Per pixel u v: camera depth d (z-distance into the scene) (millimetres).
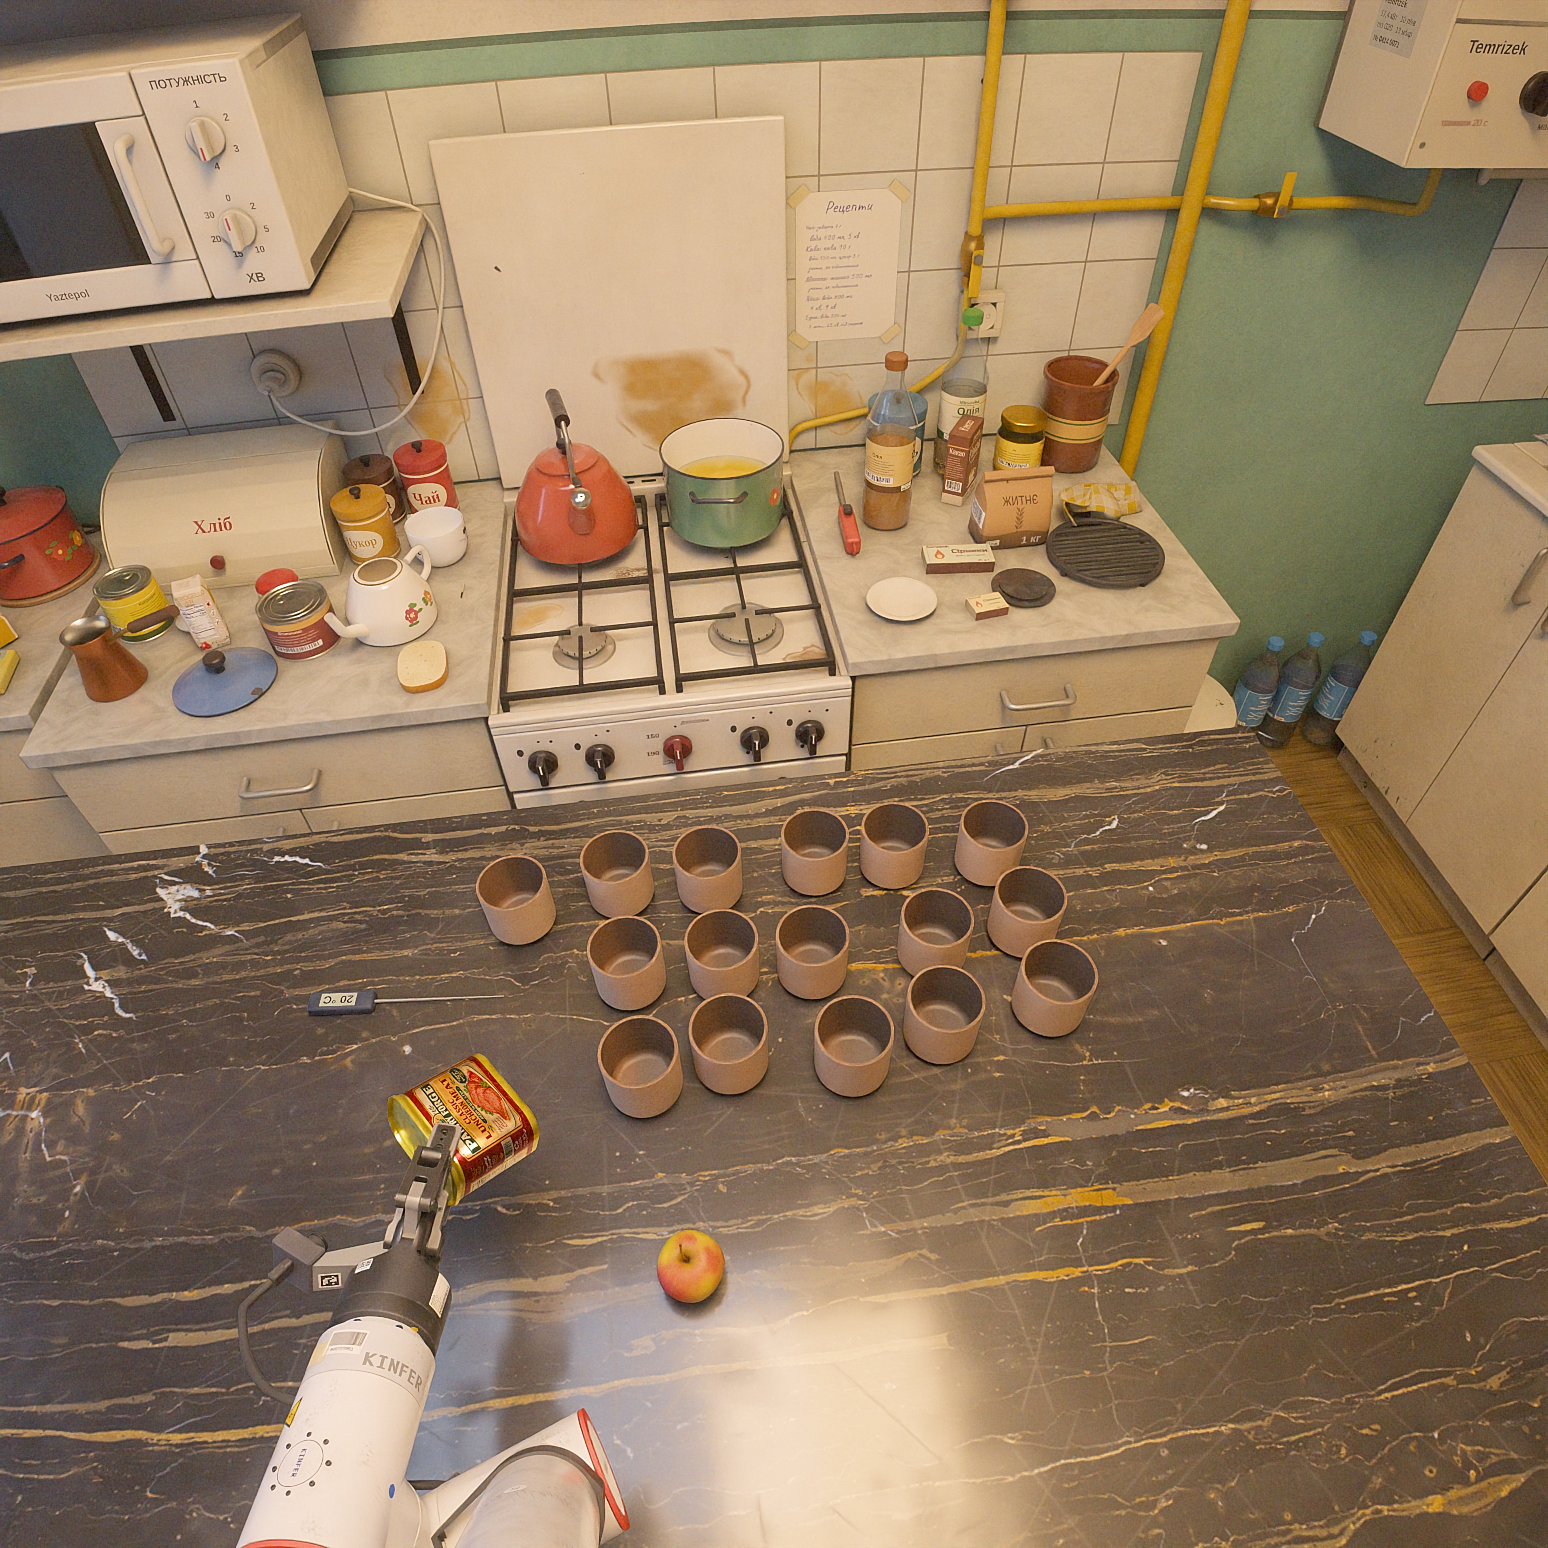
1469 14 1171
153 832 1407
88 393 1498
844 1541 751
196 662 1363
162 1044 1067
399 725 1315
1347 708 2237
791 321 1585
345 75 1257
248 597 1487
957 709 1462
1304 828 1252
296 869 1238
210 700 1298
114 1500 769
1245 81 1410
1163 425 1823
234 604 1475
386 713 1297
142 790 1346
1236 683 2365
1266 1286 874
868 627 1400
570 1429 626
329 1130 998
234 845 1268
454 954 1146
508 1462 583
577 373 1542
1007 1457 789
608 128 1312
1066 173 1474
